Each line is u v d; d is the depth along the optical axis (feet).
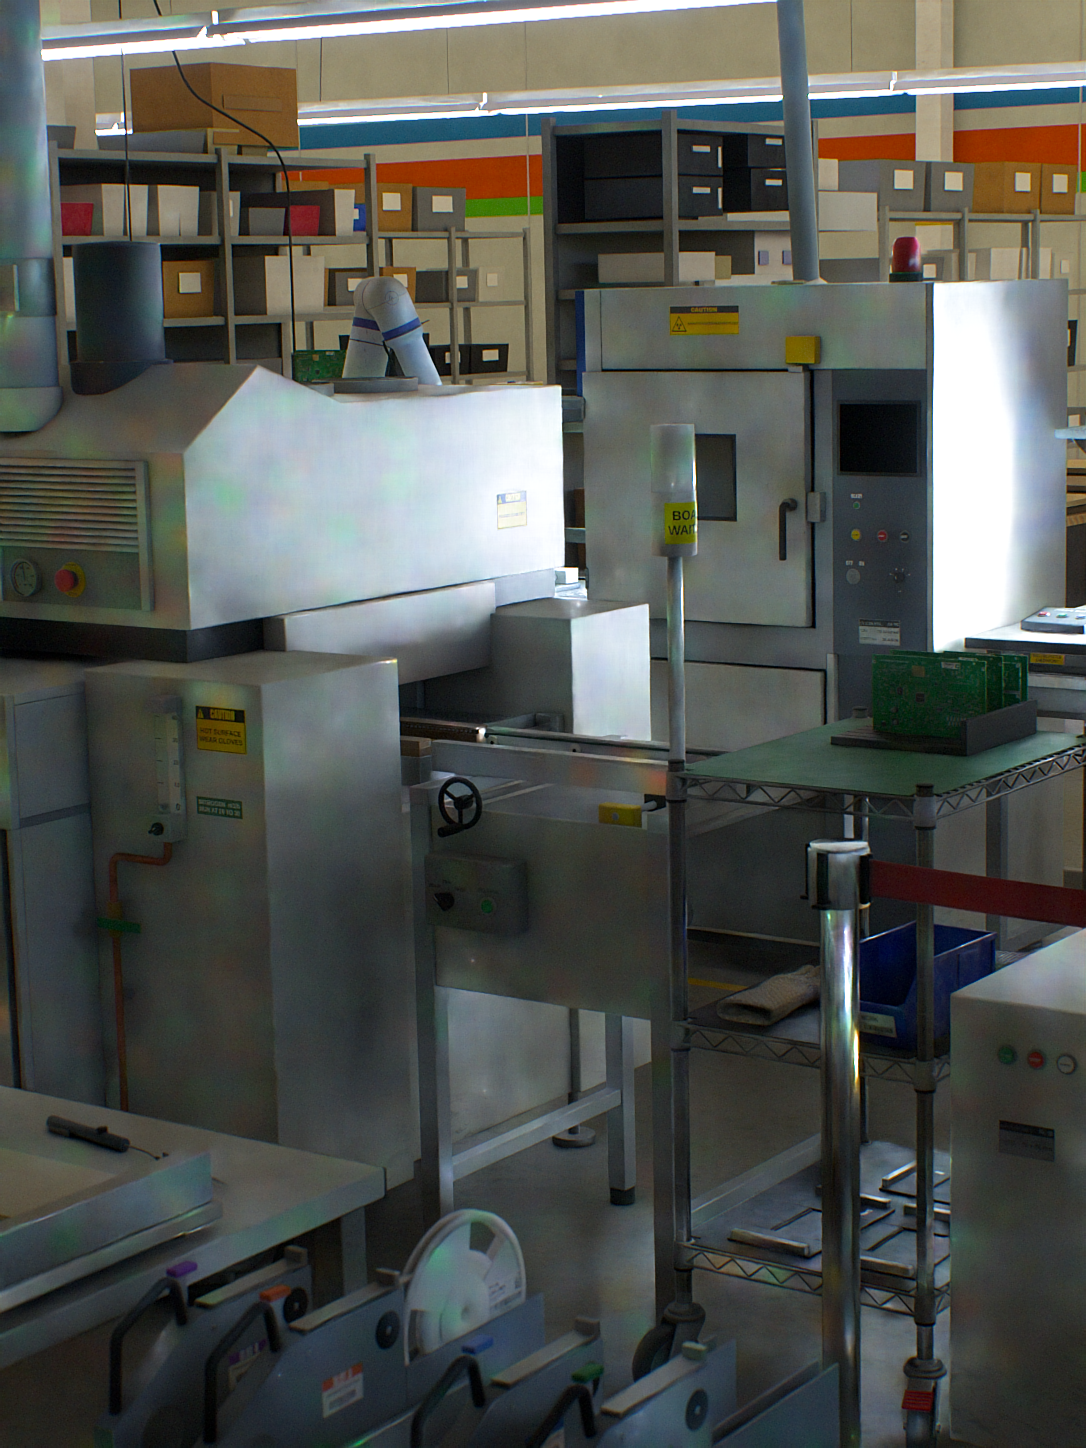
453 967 15.092
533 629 17.038
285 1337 7.047
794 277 33.424
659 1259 14.527
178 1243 7.943
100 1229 7.649
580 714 17.026
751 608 21.740
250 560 15.471
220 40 36.146
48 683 15.031
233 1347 7.320
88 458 15.371
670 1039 13.749
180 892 14.894
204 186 42.625
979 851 21.875
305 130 77.311
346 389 17.257
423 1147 15.380
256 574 15.522
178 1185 7.902
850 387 21.054
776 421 21.359
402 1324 7.385
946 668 14.024
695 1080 19.596
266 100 40.961
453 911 14.822
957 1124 12.650
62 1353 14.812
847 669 21.506
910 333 20.689
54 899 15.042
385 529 16.449
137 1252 7.758
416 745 15.500
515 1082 16.860
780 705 21.759
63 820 15.053
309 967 14.836
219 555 15.255
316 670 14.829
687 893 16.451
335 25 34.068
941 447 20.813
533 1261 16.043
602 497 22.418
